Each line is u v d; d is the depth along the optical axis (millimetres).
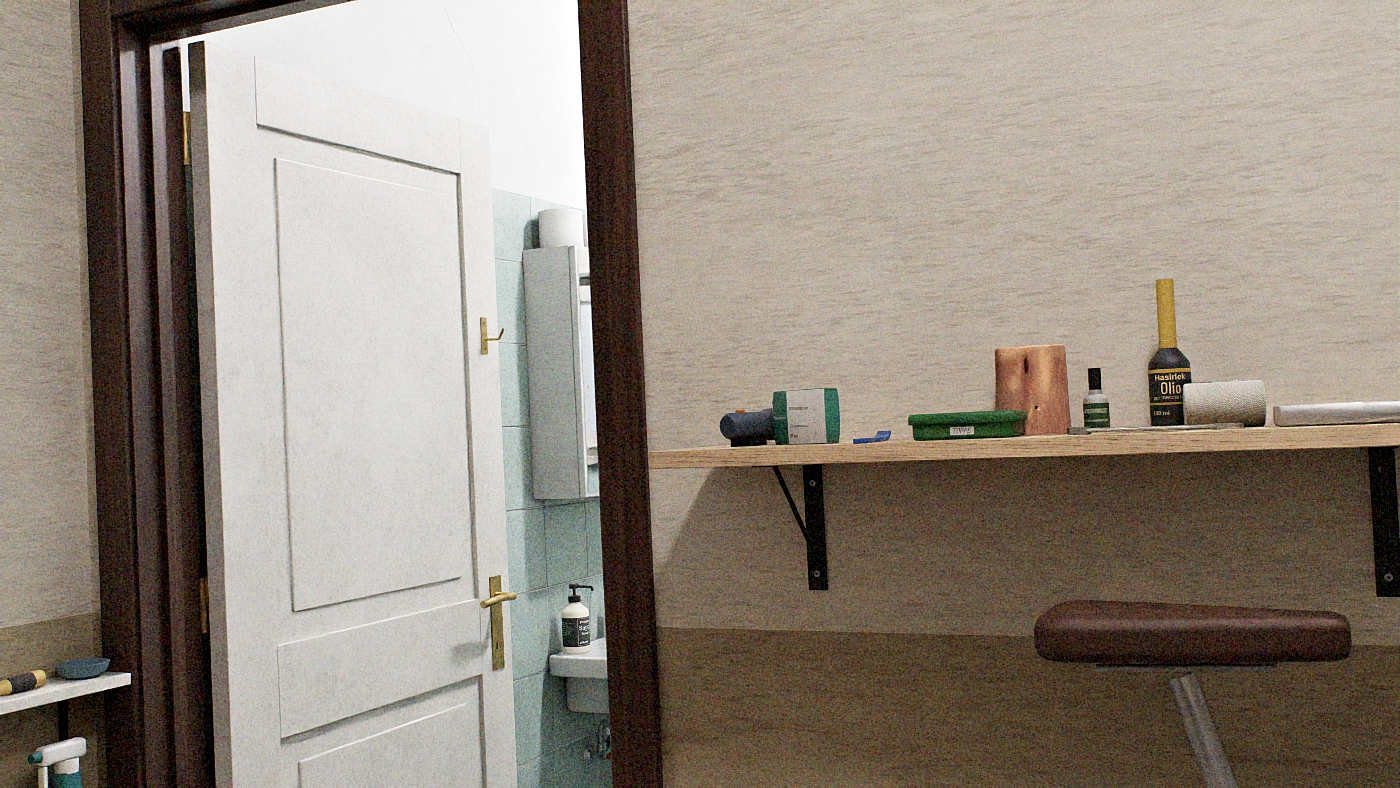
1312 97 1427
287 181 2447
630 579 1762
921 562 1609
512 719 2989
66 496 2174
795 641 1678
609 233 1776
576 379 3344
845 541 1650
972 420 1407
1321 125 1424
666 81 1756
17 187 2123
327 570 2488
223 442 2269
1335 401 1418
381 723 2609
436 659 2757
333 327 2537
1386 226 1397
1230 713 1462
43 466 2139
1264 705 1447
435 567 2778
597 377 1783
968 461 1585
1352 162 1411
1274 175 1443
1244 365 1456
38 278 2149
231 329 2299
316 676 2441
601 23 1781
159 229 2217
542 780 3368
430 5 3122
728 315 1718
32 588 2110
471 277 2937
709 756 1728
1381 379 1399
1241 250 1457
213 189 2279
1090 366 1525
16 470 2096
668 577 1754
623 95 1767
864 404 1640
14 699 1961
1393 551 1392
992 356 1573
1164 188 1491
